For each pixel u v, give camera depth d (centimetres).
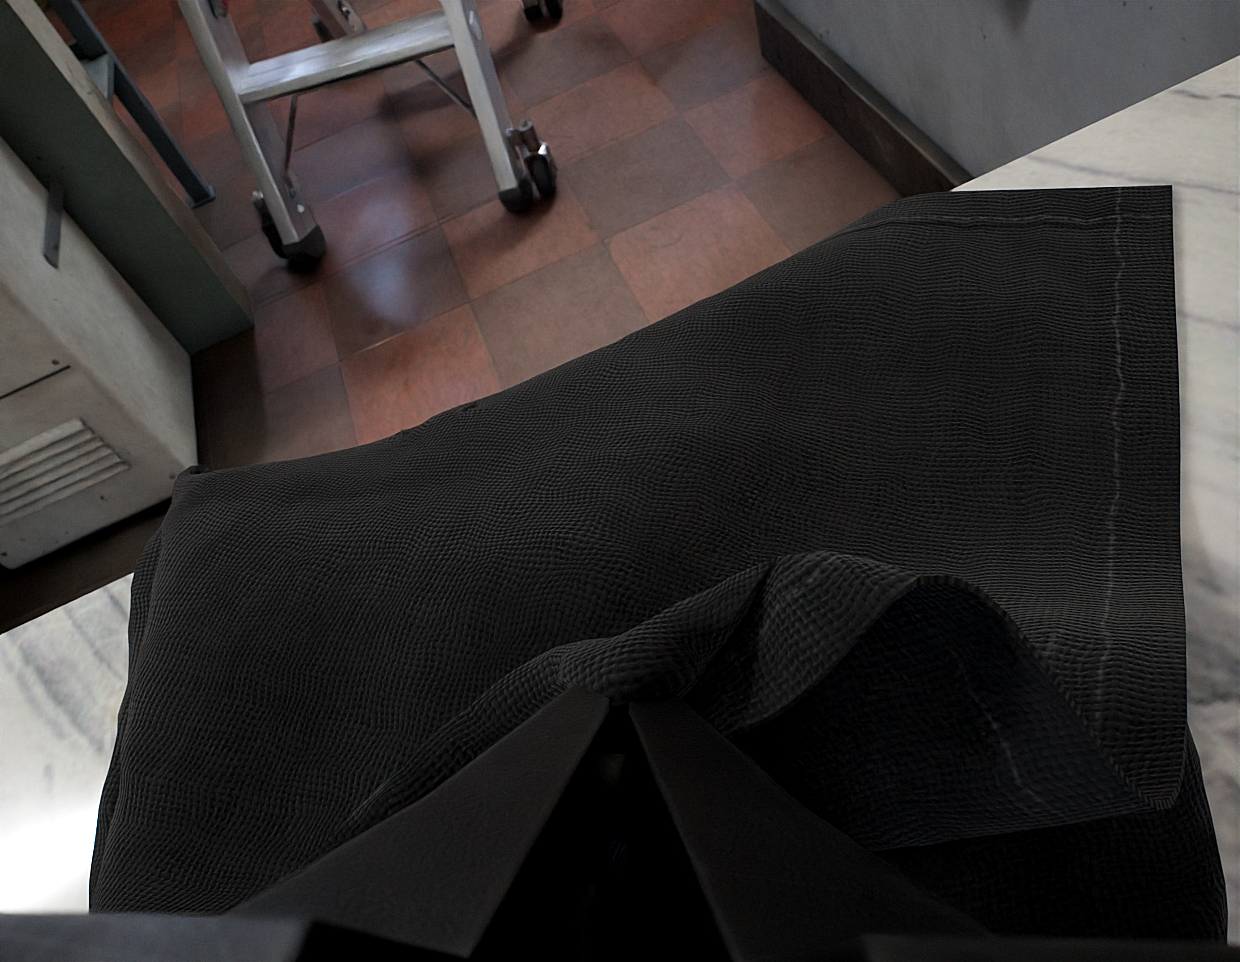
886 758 10.5
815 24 151.2
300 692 15.3
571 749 8.3
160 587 17.0
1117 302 16.7
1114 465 15.0
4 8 124.2
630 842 9.4
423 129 190.9
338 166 191.4
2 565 149.2
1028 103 106.1
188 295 159.9
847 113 147.8
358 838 6.6
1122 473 14.8
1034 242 18.1
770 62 170.2
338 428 146.4
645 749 8.3
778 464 16.1
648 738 8.5
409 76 205.1
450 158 182.0
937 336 17.4
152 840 14.3
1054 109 102.1
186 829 14.4
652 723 8.9
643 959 8.8
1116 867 11.6
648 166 163.6
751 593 10.0
